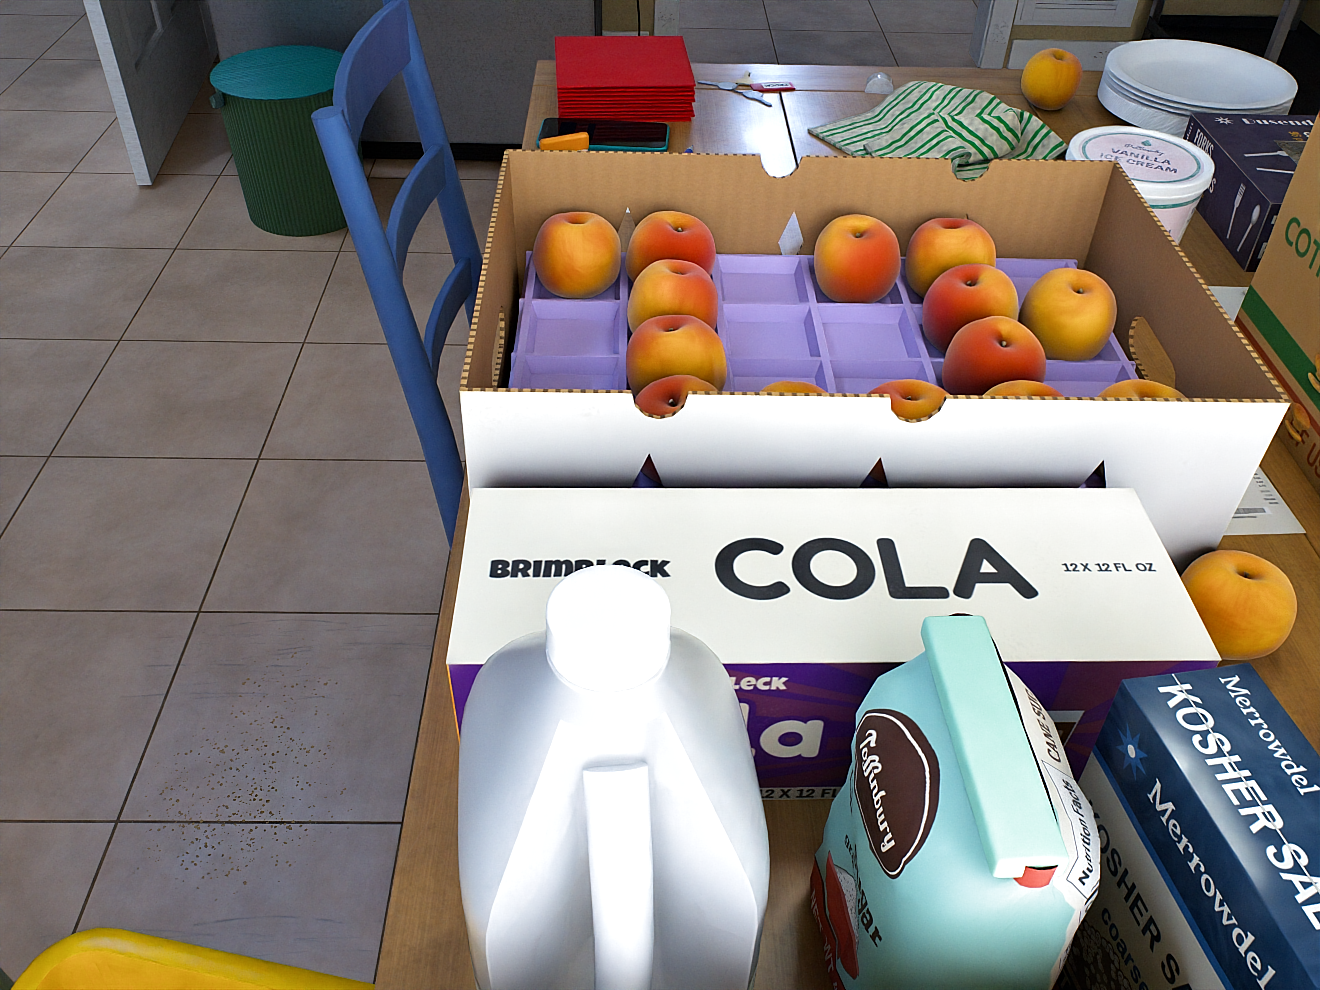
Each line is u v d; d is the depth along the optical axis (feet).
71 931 4.567
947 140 4.190
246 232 8.823
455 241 4.403
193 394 7.253
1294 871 1.410
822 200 3.129
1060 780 1.546
